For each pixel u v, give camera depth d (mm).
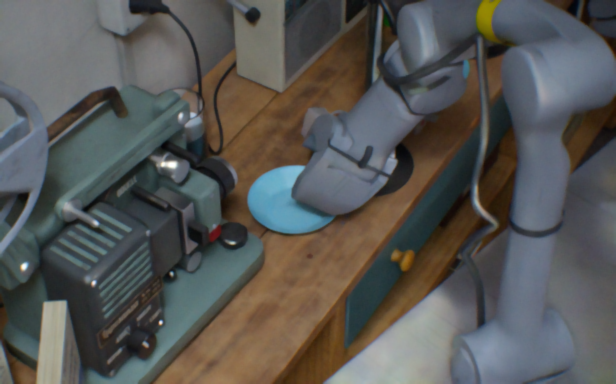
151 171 1211
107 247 1091
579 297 1331
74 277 1072
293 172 1452
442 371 1264
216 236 1304
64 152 1171
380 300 1517
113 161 1113
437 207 1585
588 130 2447
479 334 1127
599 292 1335
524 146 945
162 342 1227
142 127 1194
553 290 1340
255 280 1345
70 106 1403
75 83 1394
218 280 1287
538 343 1113
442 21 1071
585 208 1435
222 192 1239
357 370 1270
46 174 1149
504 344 1109
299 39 1558
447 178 1575
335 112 1556
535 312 1079
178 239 1209
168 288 1281
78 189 1085
